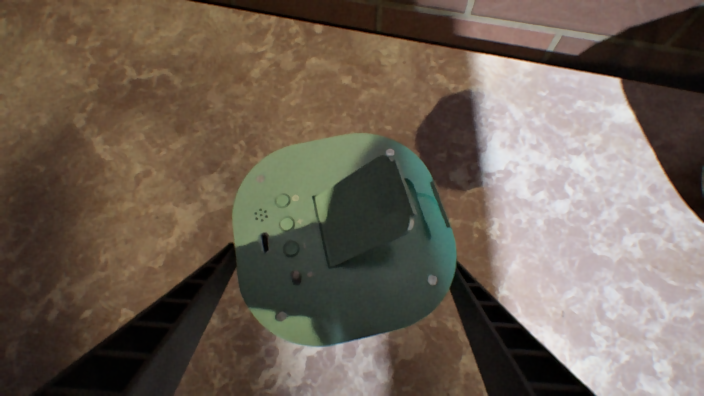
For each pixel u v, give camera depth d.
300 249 0.146
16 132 0.384
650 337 0.271
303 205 0.154
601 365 0.265
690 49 0.408
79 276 0.313
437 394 0.262
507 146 0.348
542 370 0.102
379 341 0.279
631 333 0.273
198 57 0.418
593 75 0.379
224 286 0.140
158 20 0.449
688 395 0.254
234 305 0.296
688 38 0.398
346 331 0.133
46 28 0.453
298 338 0.132
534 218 0.315
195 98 0.392
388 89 0.385
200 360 0.280
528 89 0.376
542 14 0.422
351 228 0.140
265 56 0.414
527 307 0.284
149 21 0.449
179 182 0.348
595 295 0.286
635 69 0.448
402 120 0.367
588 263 0.297
